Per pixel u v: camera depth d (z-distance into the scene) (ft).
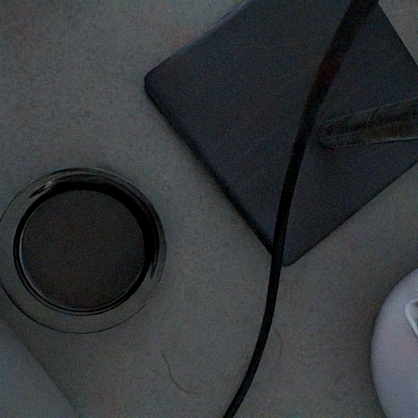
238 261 0.674
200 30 0.636
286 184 0.463
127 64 0.625
